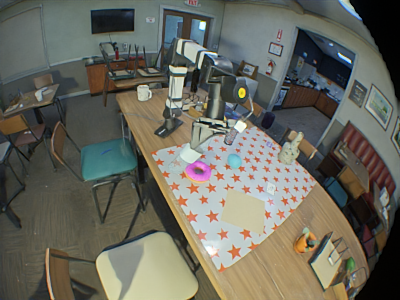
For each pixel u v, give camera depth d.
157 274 0.534
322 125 3.533
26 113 2.809
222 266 0.356
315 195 0.531
